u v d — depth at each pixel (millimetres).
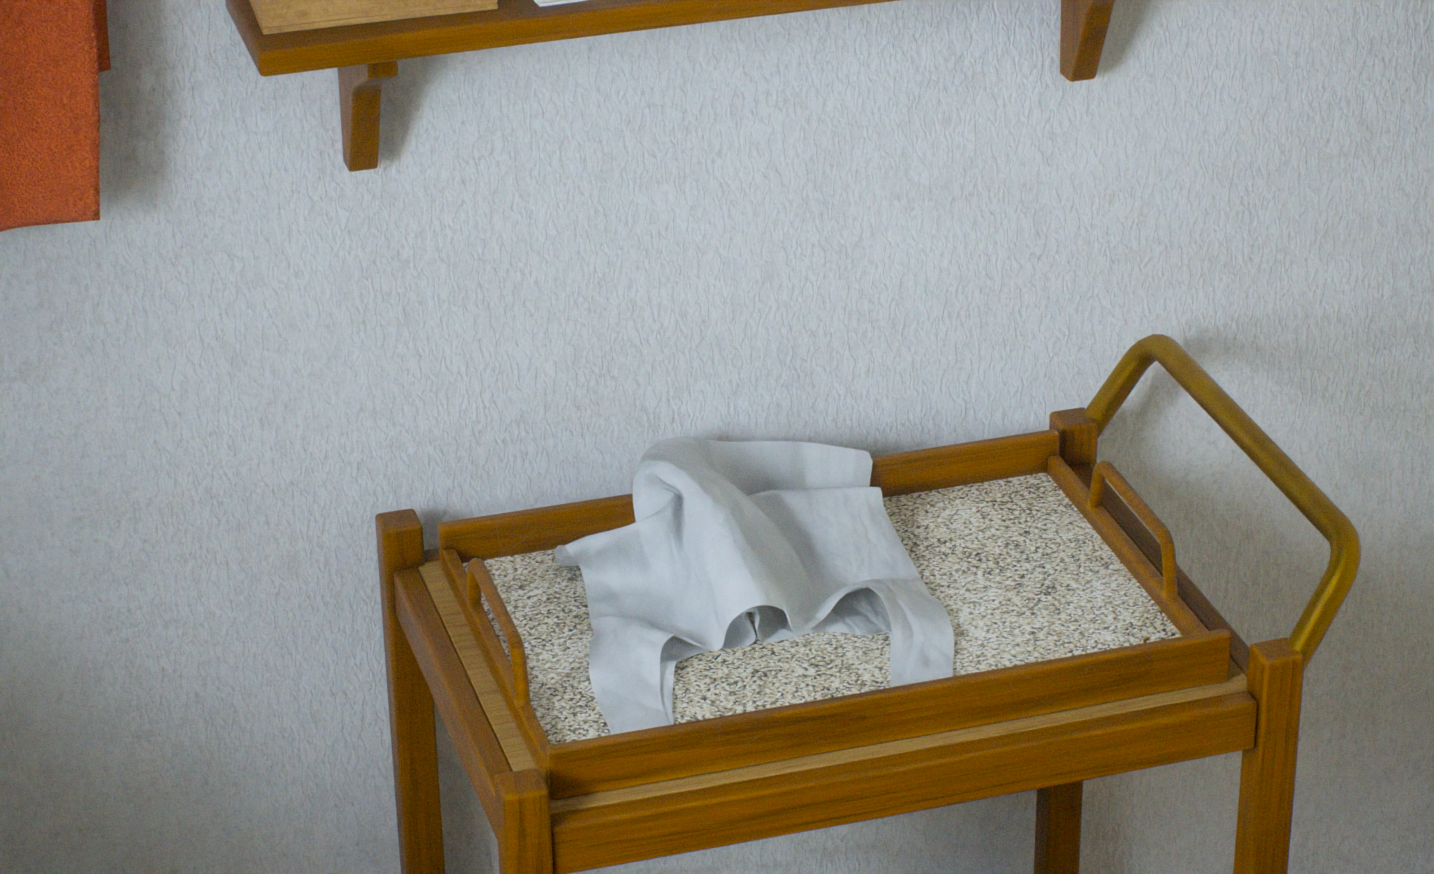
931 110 2683
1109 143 2741
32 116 2391
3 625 2645
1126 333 2822
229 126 2524
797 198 2683
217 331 2592
